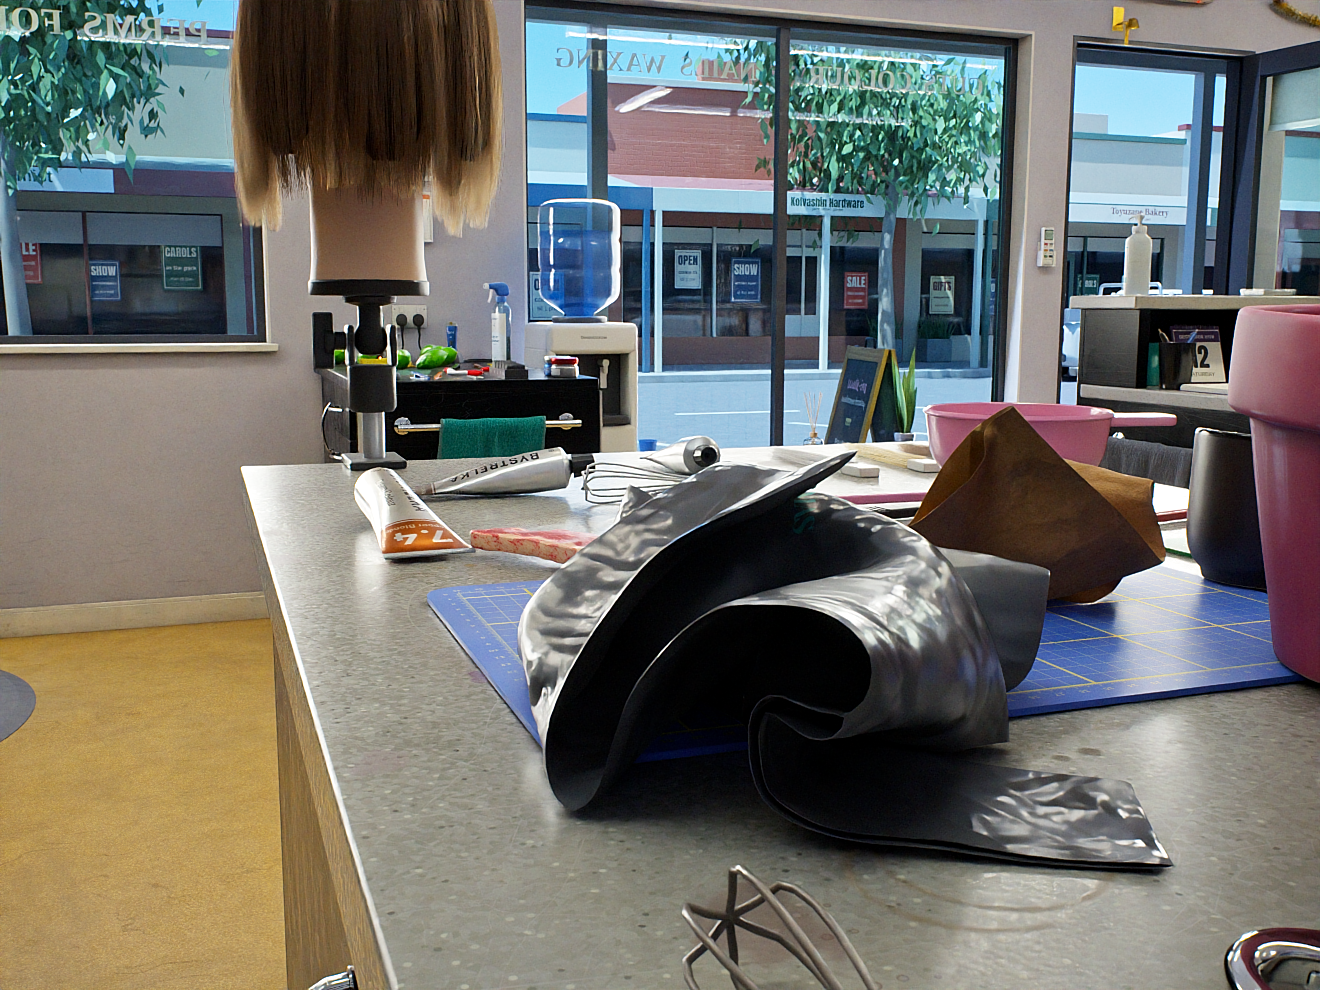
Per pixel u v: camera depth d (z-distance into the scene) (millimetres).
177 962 2025
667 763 370
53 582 4042
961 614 354
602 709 398
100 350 3975
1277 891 290
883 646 296
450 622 522
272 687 3489
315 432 4253
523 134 4354
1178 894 288
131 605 4117
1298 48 5083
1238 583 589
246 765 2895
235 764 2901
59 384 3972
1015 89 5078
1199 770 365
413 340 4321
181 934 2115
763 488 384
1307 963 239
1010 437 527
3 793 2726
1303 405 408
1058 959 259
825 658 383
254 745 3027
